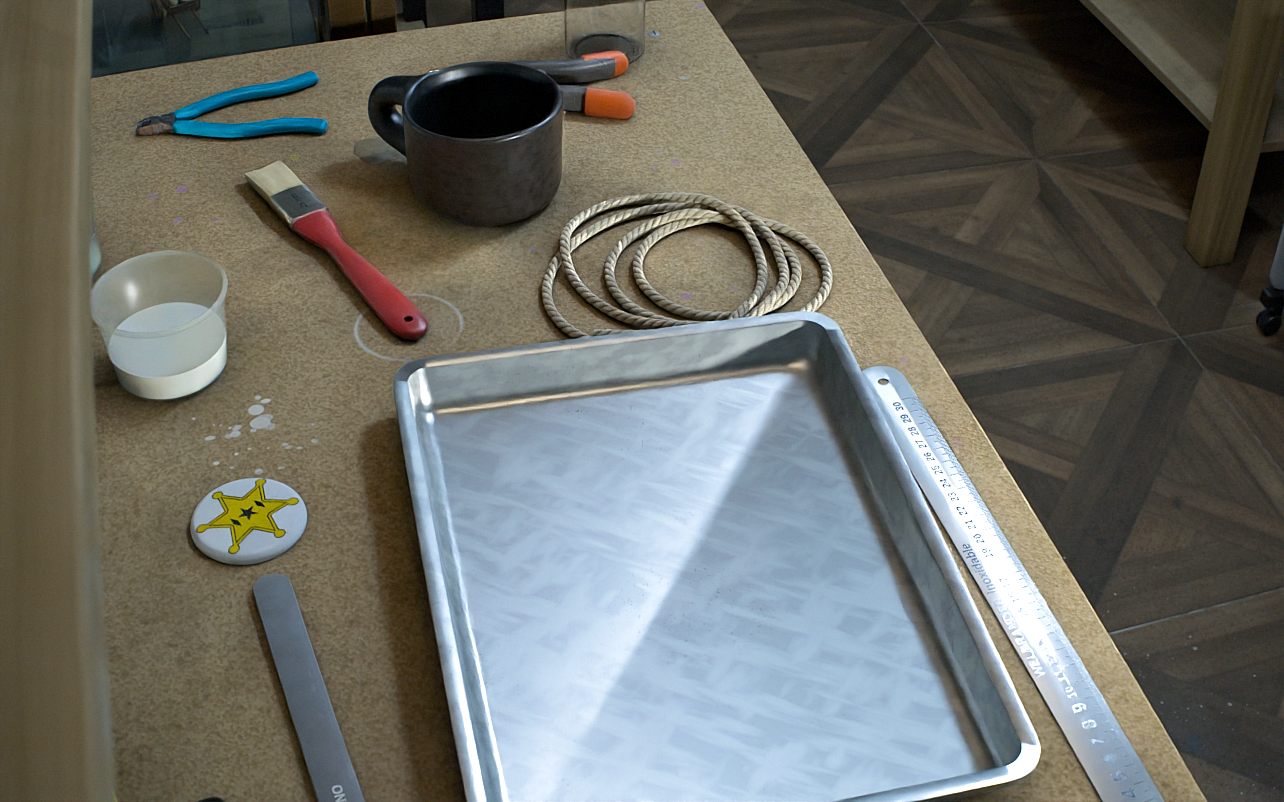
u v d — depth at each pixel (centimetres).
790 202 100.5
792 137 106.2
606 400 86.1
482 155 94.0
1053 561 77.9
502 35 116.1
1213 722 178.0
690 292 93.5
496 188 95.6
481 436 83.8
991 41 296.6
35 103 39.2
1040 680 72.2
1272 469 210.1
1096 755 68.9
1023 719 67.5
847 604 75.5
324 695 70.7
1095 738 69.7
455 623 72.8
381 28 119.8
